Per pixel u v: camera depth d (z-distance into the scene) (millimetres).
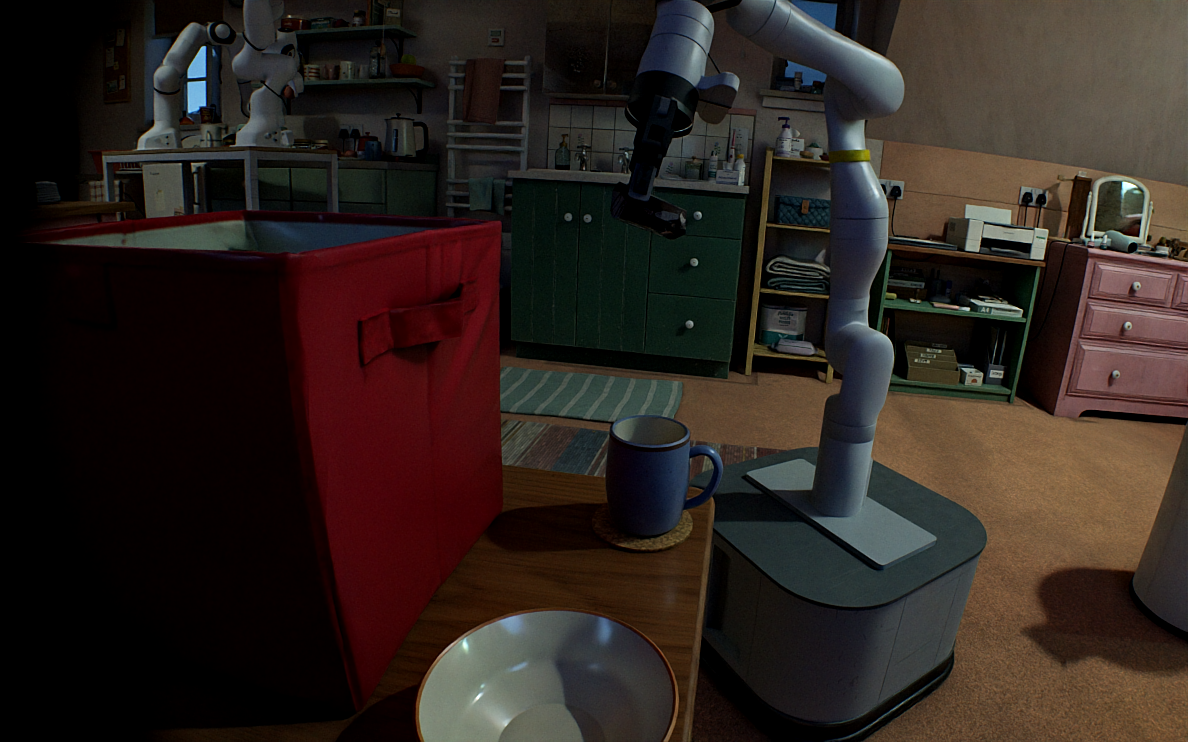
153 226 394
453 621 409
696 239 2512
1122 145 2569
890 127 2716
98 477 275
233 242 483
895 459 1994
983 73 2366
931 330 2978
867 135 2780
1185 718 897
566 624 365
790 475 1145
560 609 367
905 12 2172
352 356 296
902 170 2824
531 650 357
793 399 2518
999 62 2303
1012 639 1132
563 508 583
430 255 374
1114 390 2481
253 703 305
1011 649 1103
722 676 976
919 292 2795
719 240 2507
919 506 1075
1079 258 2434
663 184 2442
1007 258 2509
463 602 431
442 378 414
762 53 2732
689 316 2600
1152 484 1889
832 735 853
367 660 321
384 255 317
